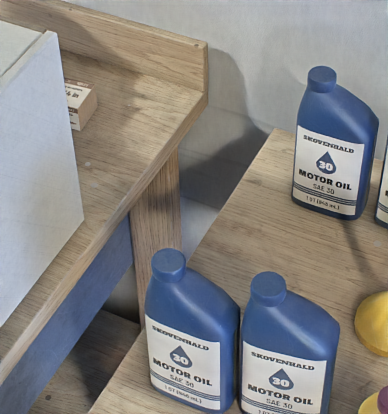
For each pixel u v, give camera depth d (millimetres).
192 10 1561
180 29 1599
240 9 1517
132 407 1225
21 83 1163
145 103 1614
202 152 1773
